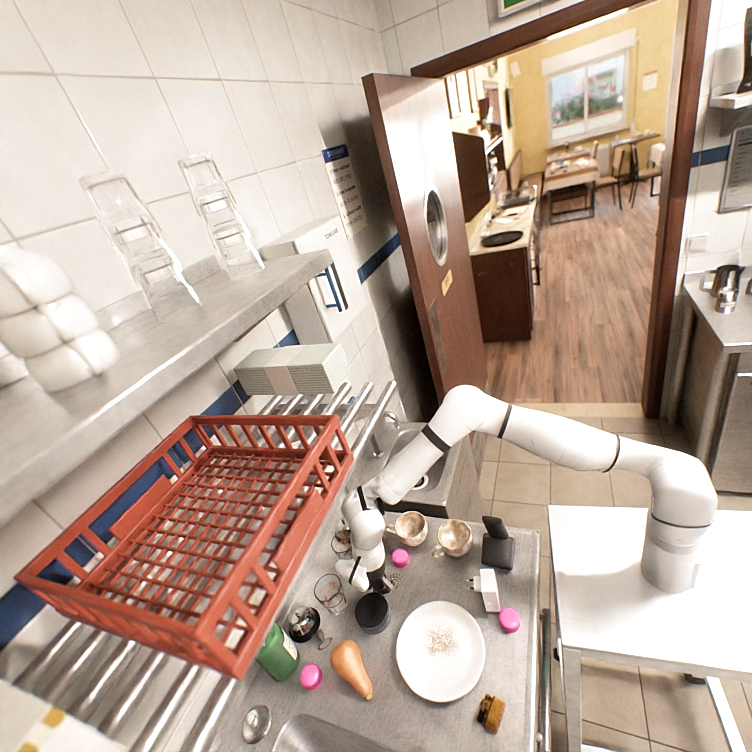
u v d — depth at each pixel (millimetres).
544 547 1913
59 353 444
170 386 443
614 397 2662
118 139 697
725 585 817
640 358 2939
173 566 589
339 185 1394
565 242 5563
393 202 1336
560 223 6407
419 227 1487
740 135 1585
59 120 614
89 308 474
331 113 1370
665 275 1952
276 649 860
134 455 705
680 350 2075
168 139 787
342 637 954
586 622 827
